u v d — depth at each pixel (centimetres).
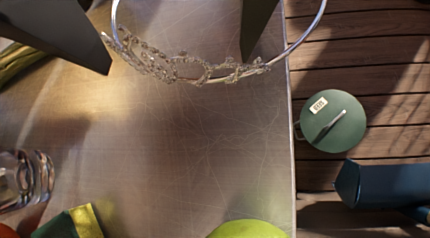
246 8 6.0
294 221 14.8
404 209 50.0
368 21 95.0
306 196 86.2
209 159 17.1
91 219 18.7
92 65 9.8
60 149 22.0
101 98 21.0
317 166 95.0
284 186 15.2
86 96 21.7
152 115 19.1
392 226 48.1
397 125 87.9
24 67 23.7
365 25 95.3
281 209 15.1
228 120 17.0
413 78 86.6
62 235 16.7
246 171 16.1
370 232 46.7
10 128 25.5
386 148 87.2
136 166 18.9
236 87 17.1
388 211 59.9
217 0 18.6
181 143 17.9
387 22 92.2
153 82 19.4
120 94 20.4
